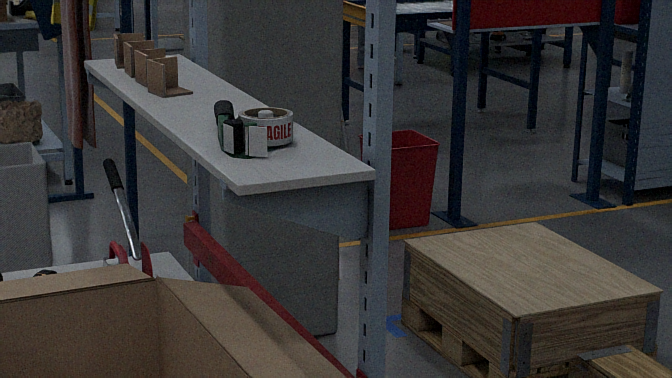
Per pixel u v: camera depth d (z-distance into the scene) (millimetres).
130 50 2593
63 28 4954
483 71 8023
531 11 5725
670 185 6190
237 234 4179
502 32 9739
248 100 2402
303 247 4304
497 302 3893
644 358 3824
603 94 5980
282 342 2045
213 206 4235
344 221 1987
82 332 2204
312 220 1961
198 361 2058
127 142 4911
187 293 2185
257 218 4194
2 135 6249
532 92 7491
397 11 7229
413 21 7030
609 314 3948
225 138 1986
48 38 5610
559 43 9806
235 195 1891
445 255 4323
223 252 2734
